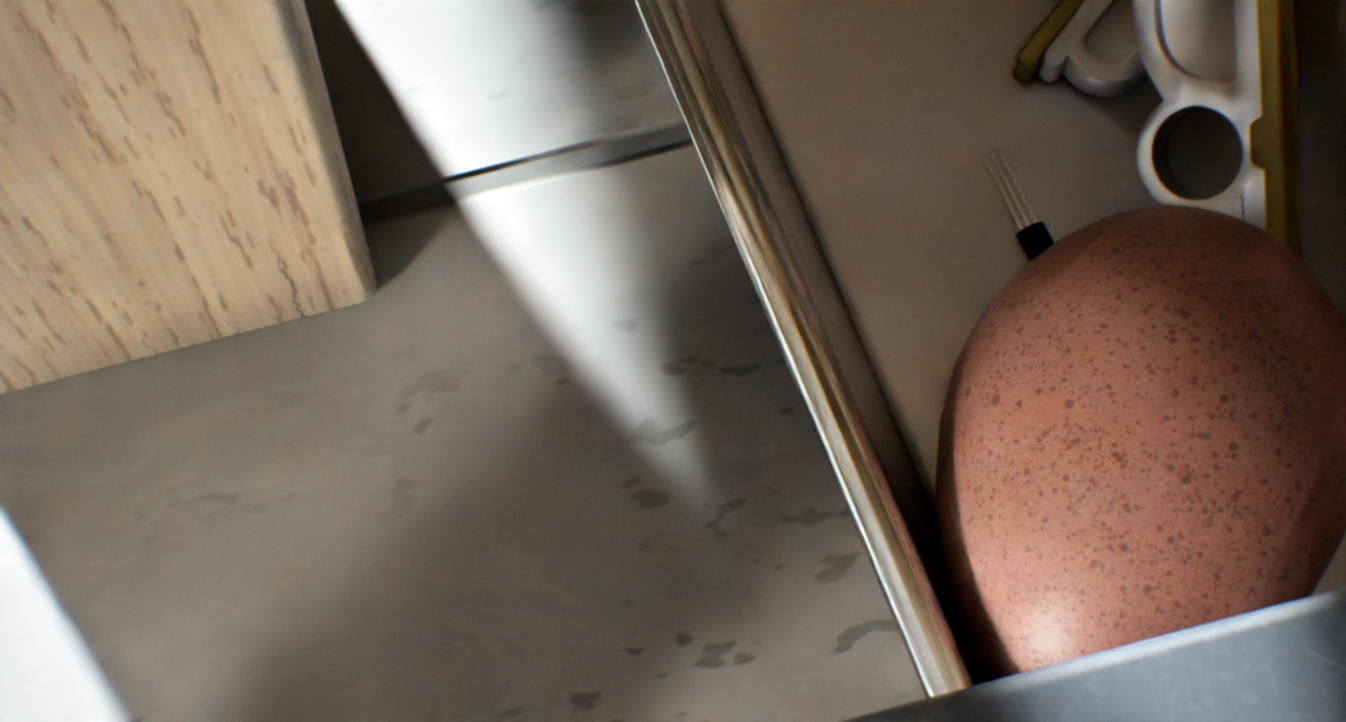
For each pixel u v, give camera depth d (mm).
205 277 460
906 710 301
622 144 502
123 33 365
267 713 480
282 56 385
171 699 480
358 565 485
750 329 495
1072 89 503
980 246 497
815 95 503
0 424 491
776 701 480
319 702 480
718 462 489
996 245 497
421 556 486
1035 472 429
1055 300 438
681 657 482
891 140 501
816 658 482
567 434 490
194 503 488
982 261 496
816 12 506
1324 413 433
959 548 441
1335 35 506
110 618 483
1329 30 506
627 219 499
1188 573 425
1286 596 435
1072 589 427
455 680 481
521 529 487
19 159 395
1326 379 434
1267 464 427
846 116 502
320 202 441
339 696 480
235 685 481
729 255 498
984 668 443
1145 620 426
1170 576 425
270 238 450
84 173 405
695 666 482
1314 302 441
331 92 504
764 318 495
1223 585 427
